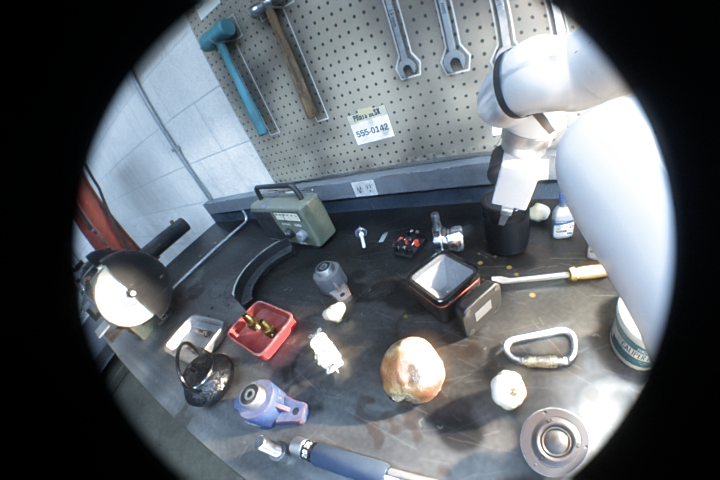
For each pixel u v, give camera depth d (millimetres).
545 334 380
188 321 693
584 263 457
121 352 730
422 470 308
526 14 410
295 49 620
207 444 418
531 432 271
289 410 414
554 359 341
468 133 611
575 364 339
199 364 491
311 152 826
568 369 338
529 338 386
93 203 1028
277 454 354
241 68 708
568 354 353
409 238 674
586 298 406
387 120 665
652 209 101
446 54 503
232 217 1264
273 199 819
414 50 533
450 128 619
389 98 625
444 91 568
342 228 854
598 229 136
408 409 375
